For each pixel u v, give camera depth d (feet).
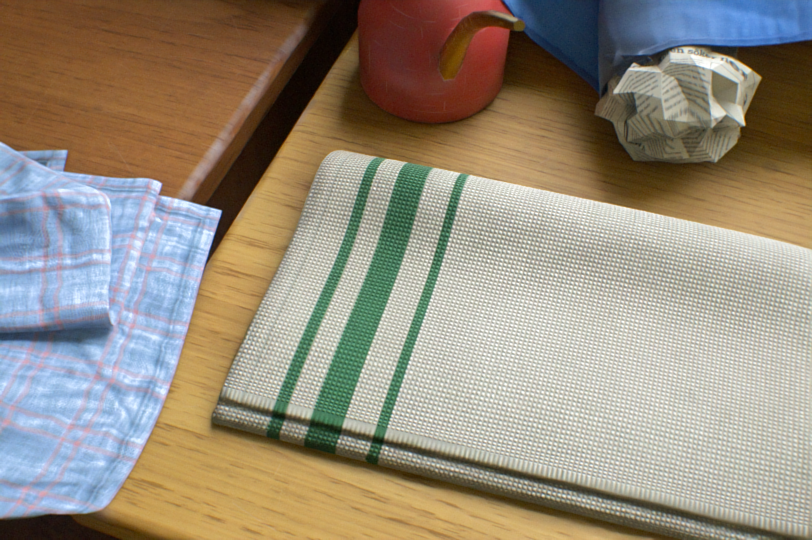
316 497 1.174
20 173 1.415
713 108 1.403
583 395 1.232
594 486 1.161
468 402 1.222
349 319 1.297
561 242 1.355
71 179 1.433
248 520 1.153
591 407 1.221
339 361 1.254
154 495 1.170
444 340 1.280
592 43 1.598
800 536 1.128
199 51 1.637
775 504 1.147
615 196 1.494
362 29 1.507
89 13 1.697
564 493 1.165
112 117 1.532
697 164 1.542
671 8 1.430
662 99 1.392
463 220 1.374
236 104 1.556
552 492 1.165
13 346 1.239
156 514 1.154
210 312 1.340
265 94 1.605
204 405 1.249
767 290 1.315
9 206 1.256
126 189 1.418
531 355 1.270
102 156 1.478
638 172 1.528
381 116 1.593
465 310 1.315
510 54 1.700
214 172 1.501
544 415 1.213
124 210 1.391
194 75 1.598
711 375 1.259
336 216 1.396
